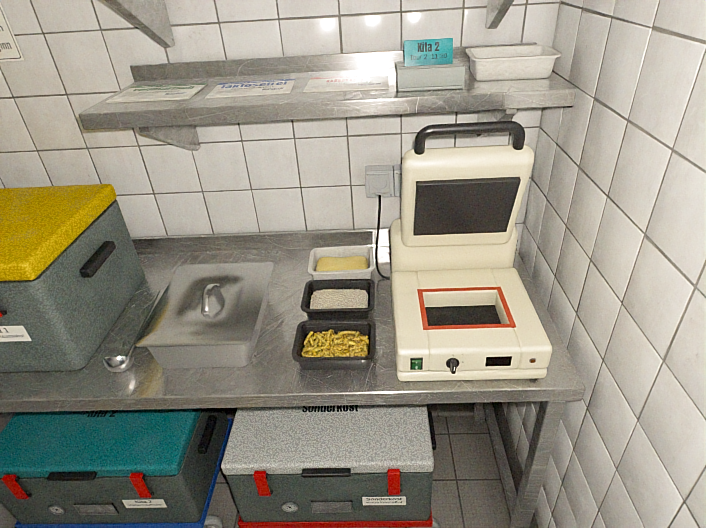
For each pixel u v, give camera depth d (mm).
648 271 808
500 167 958
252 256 1509
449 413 1992
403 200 1047
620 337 910
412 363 981
